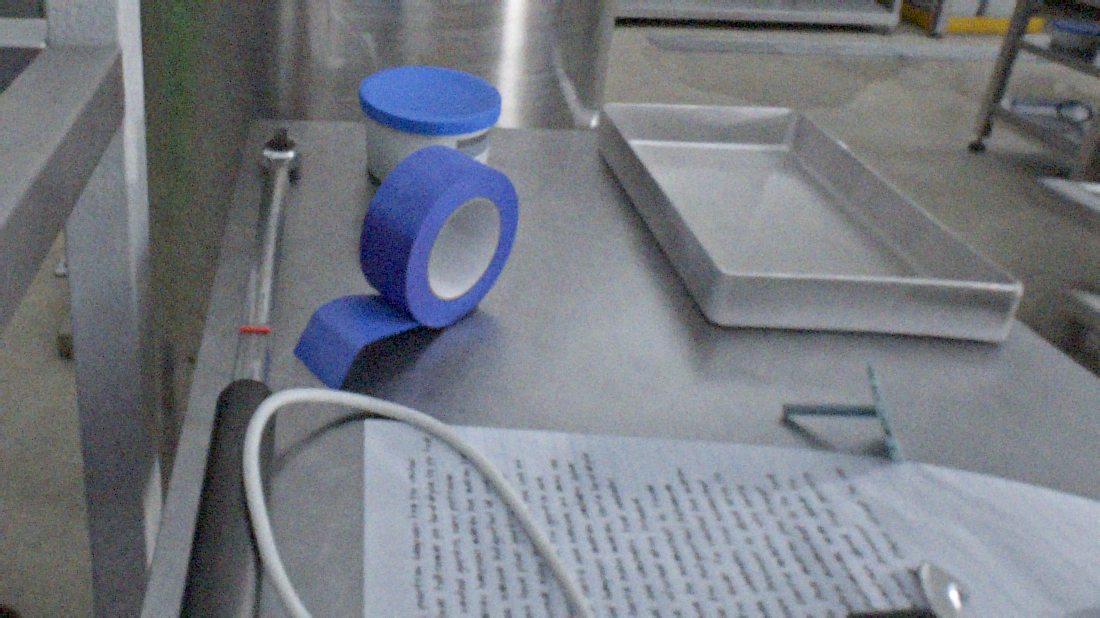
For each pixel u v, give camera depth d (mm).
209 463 341
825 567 333
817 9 3788
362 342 415
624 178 597
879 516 356
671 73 3295
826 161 613
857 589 327
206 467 342
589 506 352
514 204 468
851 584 329
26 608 1242
